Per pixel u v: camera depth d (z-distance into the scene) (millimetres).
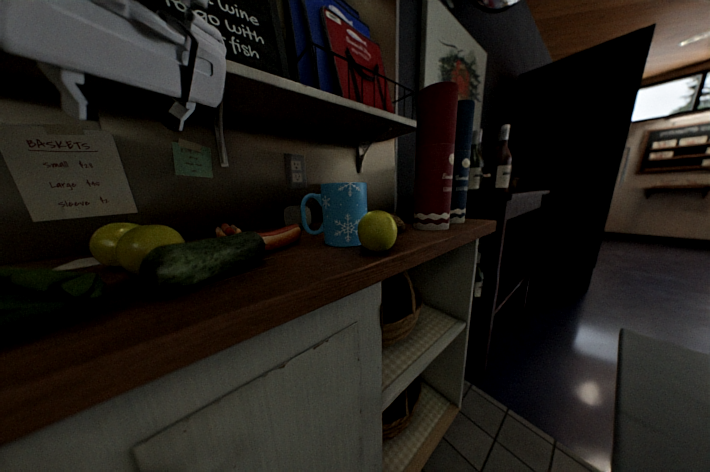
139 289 234
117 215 439
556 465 721
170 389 180
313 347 272
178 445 188
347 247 379
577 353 1195
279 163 637
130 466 171
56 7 142
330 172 759
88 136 397
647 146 3250
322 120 599
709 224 2967
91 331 161
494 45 1467
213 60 257
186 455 194
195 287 233
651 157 3219
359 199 372
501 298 1236
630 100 1390
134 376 145
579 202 1652
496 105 1655
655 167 3225
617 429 140
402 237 442
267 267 290
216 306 191
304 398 275
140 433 172
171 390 181
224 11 446
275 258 330
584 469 708
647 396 160
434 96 439
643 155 3292
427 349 613
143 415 171
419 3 923
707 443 130
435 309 816
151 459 177
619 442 132
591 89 1510
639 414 148
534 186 1853
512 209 973
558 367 1108
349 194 361
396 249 353
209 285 237
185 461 194
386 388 497
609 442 780
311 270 271
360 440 374
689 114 2837
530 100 1779
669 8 1884
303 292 222
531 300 1766
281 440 261
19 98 348
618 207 3583
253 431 234
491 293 978
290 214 562
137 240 242
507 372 1091
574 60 1550
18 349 144
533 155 1823
